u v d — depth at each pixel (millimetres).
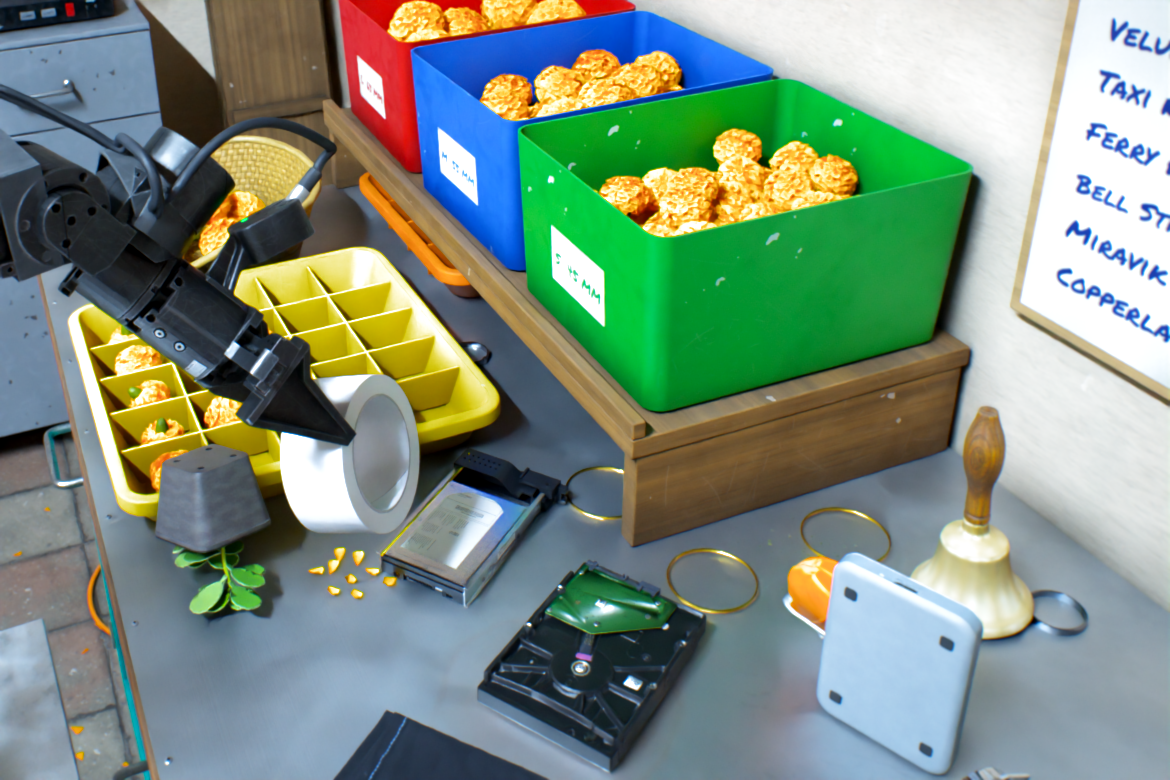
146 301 757
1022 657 833
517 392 1146
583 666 819
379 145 1437
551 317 1066
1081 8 826
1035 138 901
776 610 882
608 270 934
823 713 798
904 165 1010
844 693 779
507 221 1119
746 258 888
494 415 1050
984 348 989
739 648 852
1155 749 762
